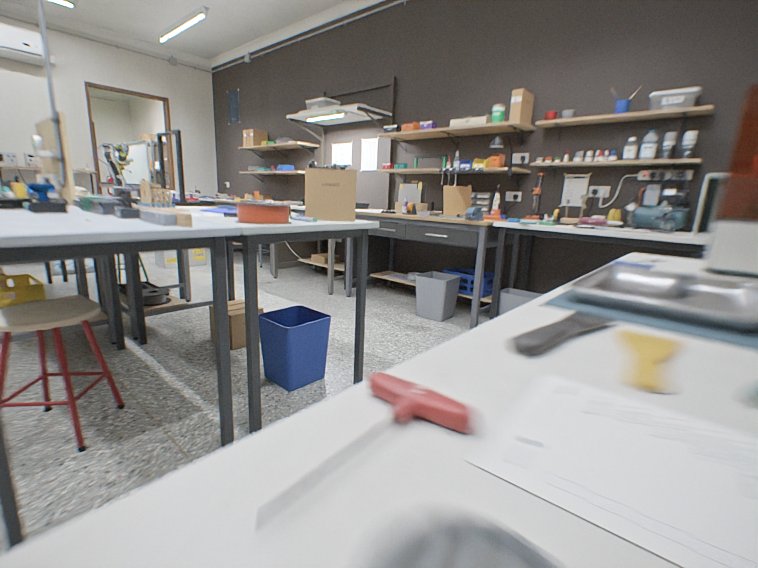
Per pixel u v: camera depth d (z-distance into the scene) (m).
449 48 3.103
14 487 0.907
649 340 0.404
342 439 0.227
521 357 0.358
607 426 0.250
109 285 2.036
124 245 0.992
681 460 0.220
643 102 2.321
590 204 2.587
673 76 2.213
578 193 2.624
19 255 0.844
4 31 3.871
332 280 3.408
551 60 2.622
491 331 0.426
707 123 2.145
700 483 0.202
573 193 2.644
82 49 4.497
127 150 3.332
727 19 2.036
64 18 4.284
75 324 2.025
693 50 2.141
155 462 1.260
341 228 1.505
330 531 0.165
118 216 1.296
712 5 2.066
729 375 0.339
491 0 2.831
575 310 0.497
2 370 1.239
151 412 1.537
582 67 2.507
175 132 2.259
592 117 2.368
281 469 0.201
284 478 0.195
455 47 3.067
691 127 2.192
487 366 0.336
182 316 2.694
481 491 0.191
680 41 2.172
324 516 0.173
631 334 0.421
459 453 0.219
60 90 4.418
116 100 7.831
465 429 0.234
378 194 3.819
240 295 3.292
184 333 2.382
